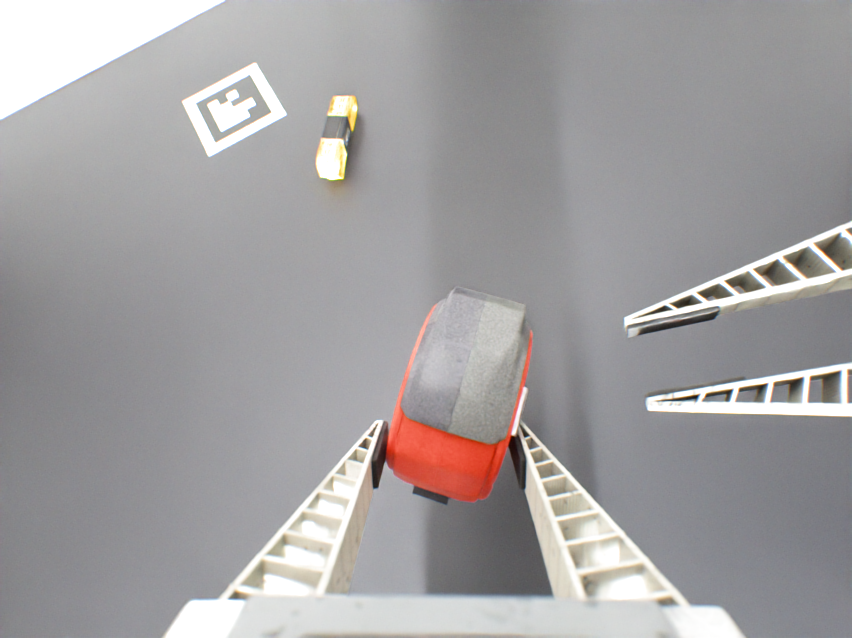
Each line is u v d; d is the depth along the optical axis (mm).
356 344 389
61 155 514
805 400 146
